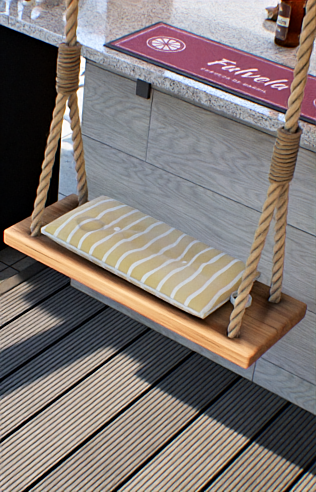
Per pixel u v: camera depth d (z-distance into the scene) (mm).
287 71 2234
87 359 2802
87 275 2066
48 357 2793
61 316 2955
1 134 2849
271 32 2438
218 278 2007
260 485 2467
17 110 2865
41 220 2150
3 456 2465
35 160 3030
